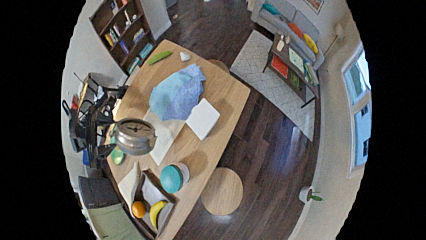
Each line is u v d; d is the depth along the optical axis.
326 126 1.033
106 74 0.893
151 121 0.417
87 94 0.488
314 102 1.350
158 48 0.563
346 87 0.524
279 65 1.330
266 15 1.435
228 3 2.163
